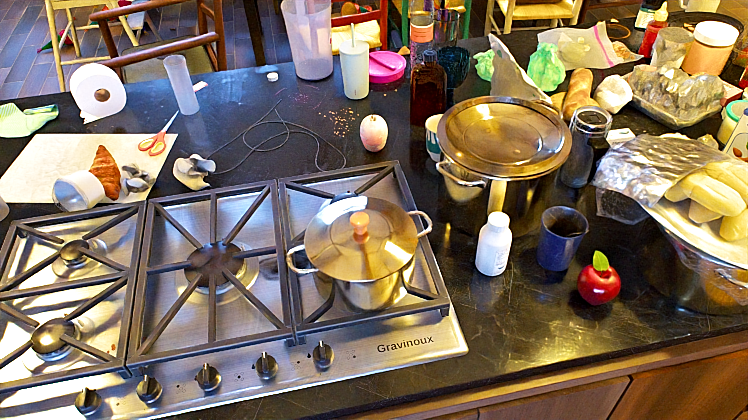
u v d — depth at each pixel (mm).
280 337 959
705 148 1061
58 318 1015
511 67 1392
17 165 1395
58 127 1509
